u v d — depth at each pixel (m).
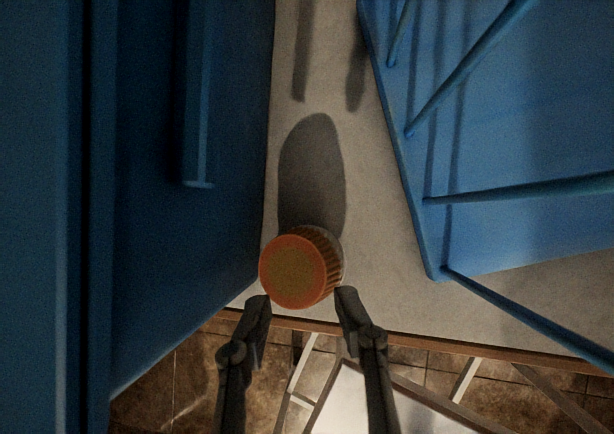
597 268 0.170
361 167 0.191
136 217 0.076
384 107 0.178
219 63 0.091
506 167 0.159
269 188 0.203
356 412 0.288
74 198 0.052
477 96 0.159
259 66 0.167
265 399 1.064
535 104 0.154
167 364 1.131
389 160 0.187
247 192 0.165
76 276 0.054
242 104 0.146
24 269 0.052
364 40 0.185
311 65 0.192
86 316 0.057
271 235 0.205
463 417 0.283
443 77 0.161
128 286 0.076
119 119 0.068
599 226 0.153
